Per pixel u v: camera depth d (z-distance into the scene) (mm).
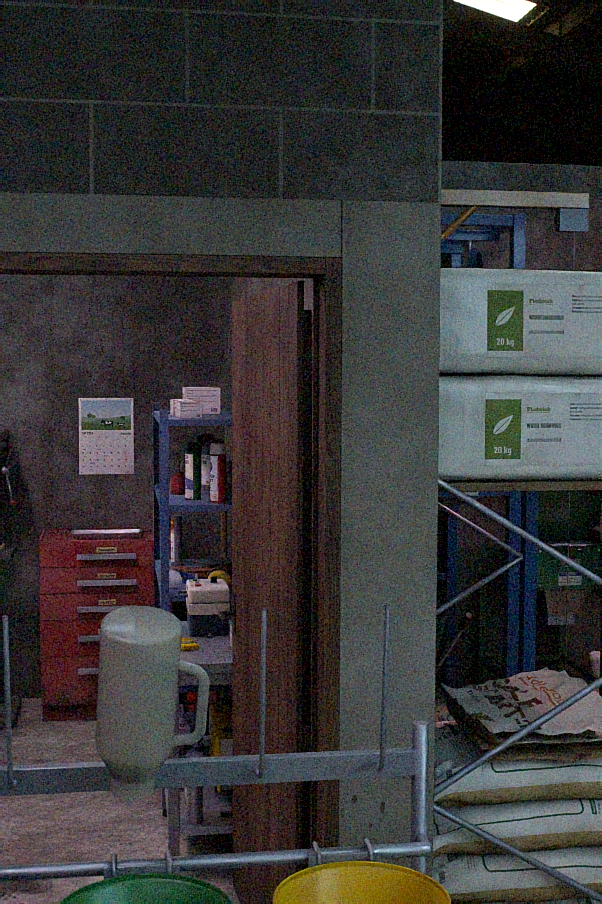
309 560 3710
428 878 1703
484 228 6016
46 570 5999
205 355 6533
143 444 6515
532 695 3562
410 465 2945
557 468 3270
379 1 2847
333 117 2851
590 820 3397
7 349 6365
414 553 2963
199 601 4515
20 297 6356
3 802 4950
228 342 6312
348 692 2963
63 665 6048
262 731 1711
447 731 3597
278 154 2837
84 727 5996
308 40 2828
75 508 6483
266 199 2842
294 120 2837
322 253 2873
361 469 2927
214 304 6520
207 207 2822
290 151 2841
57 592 6016
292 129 2837
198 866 1738
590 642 7009
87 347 6430
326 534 2923
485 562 6871
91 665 6070
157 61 2777
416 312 2919
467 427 3220
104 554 6011
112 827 4691
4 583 6453
